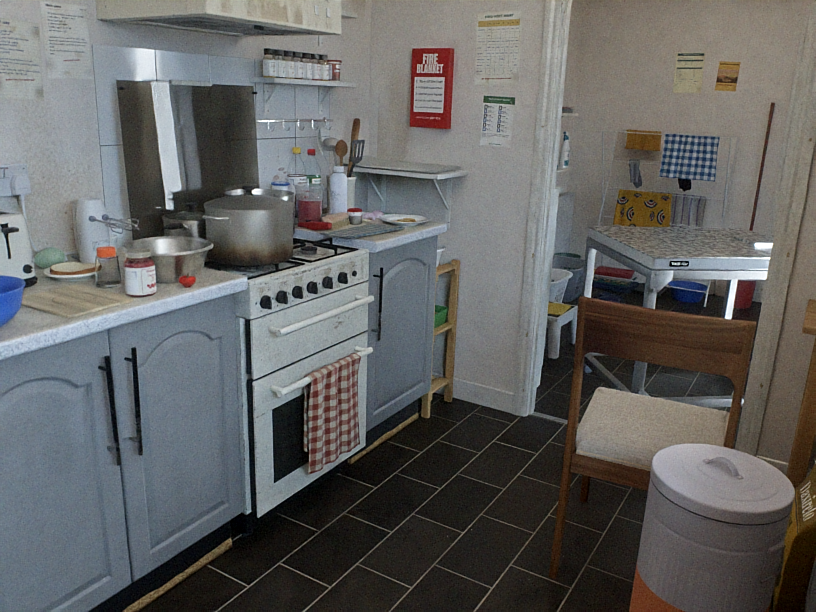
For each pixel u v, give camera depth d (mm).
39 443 1520
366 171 3080
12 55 1877
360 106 3264
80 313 1543
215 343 1933
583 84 5706
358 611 1970
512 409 3261
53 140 2022
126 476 1740
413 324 2873
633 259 3159
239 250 2018
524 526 2398
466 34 2989
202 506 1995
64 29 1988
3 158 1908
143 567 1840
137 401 1681
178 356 1820
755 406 2692
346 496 2542
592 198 5876
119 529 1750
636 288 5479
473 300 3261
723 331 1726
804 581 1900
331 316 2228
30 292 1711
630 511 2508
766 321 2605
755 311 5101
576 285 5161
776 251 2538
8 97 1888
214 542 2160
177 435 1865
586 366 3782
